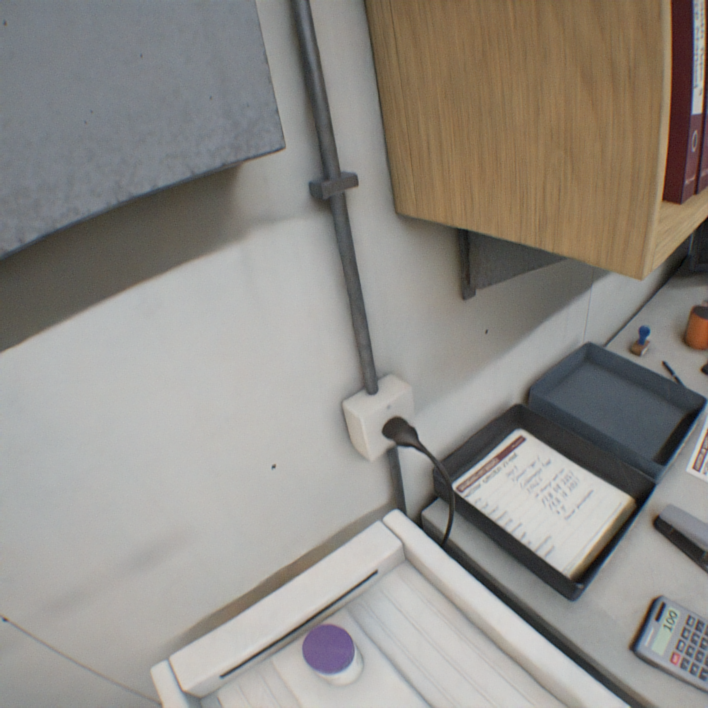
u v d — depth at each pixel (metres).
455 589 0.432
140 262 0.333
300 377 0.490
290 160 0.377
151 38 0.191
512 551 0.602
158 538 0.451
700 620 0.428
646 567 0.536
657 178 0.226
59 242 0.284
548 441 0.786
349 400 0.538
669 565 0.525
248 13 0.216
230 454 0.471
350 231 0.422
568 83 0.241
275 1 0.299
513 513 0.672
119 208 0.304
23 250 0.268
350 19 0.345
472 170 0.353
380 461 0.650
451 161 0.367
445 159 0.372
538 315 0.781
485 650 0.399
